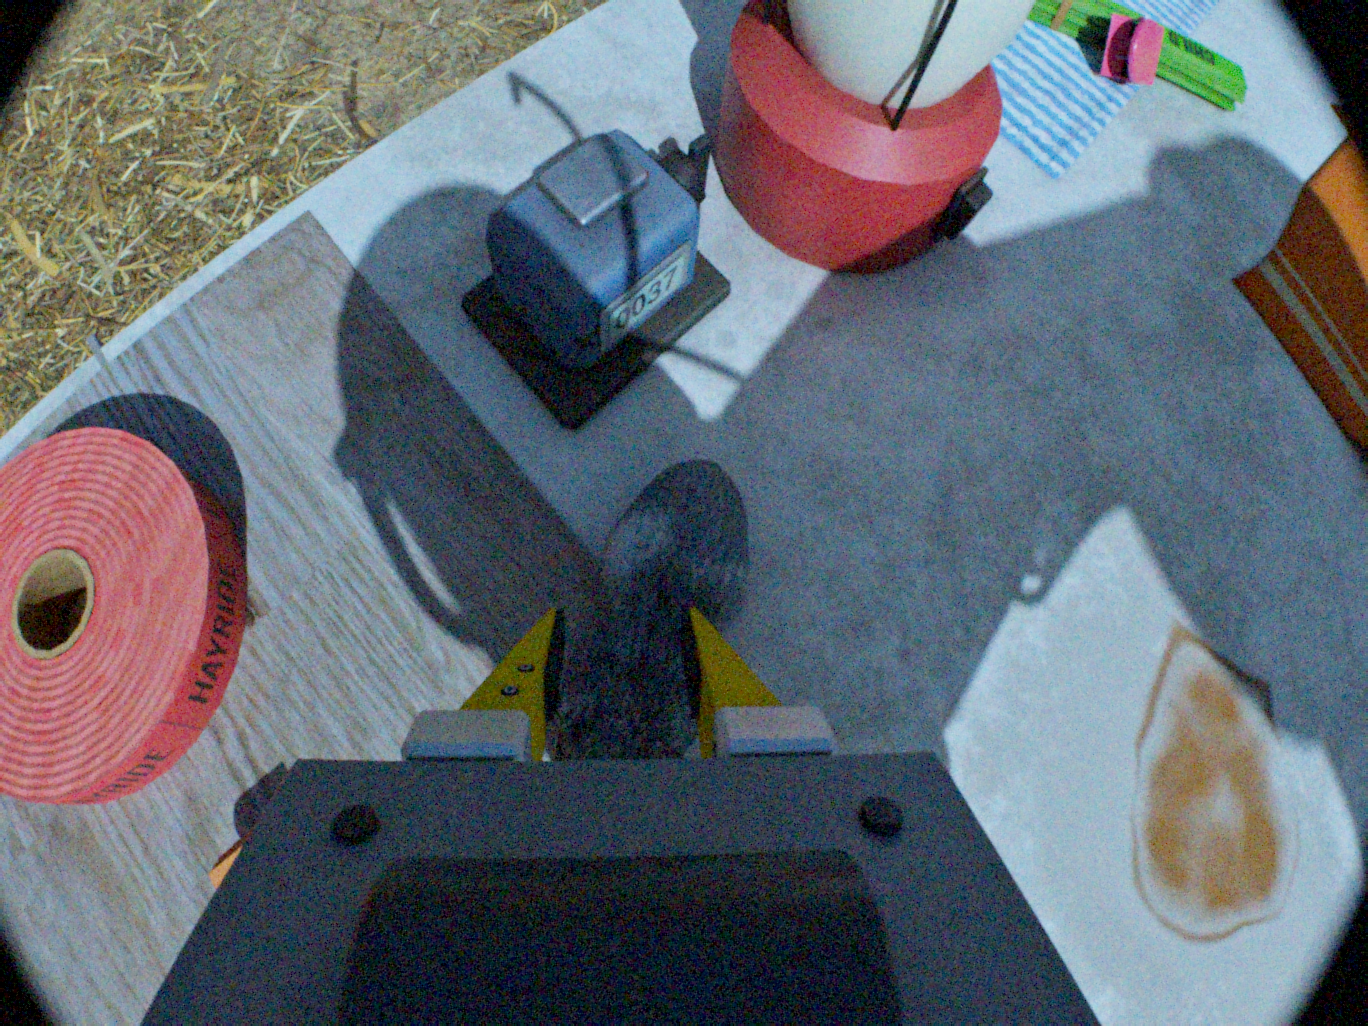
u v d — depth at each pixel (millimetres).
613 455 253
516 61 313
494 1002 58
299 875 82
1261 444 279
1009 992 70
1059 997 69
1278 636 250
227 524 228
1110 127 334
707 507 195
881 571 246
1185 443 275
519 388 259
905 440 264
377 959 60
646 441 256
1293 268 315
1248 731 237
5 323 1059
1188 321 296
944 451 264
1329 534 268
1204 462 273
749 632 236
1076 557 254
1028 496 260
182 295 261
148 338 253
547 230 221
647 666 185
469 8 1359
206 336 255
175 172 1180
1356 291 318
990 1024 67
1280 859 222
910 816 96
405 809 95
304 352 256
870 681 234
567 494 247
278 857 84
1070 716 235
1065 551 254
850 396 268
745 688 140
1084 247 304
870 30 203
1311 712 241
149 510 206
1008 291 291
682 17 331
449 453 247
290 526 234
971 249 297
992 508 258
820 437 261
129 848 197
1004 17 196
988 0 188
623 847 90
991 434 268
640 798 99
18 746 180
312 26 1320
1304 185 342
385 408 251
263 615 224
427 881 68
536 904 66
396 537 236
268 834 88
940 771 106
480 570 235
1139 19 318
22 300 1076
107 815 199
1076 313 291
